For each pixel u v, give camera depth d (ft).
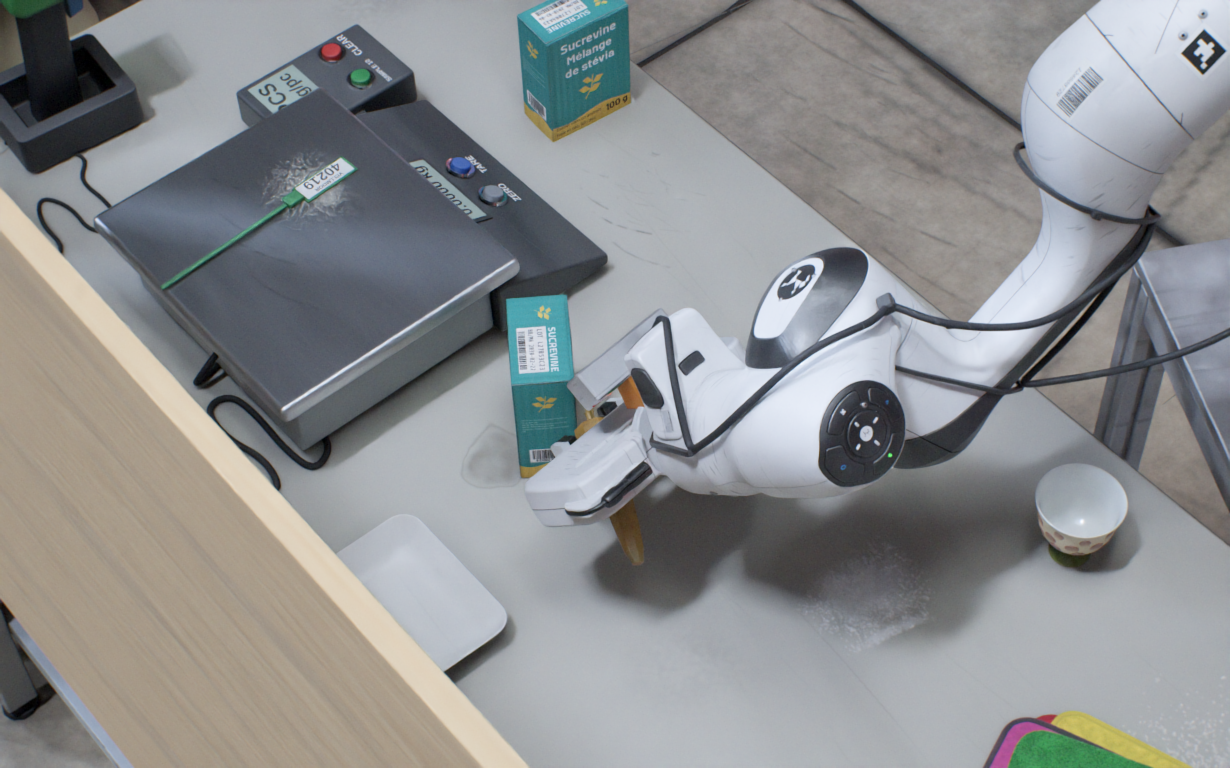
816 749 5.351
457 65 6.882
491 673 5.500
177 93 6.825
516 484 5.865
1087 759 5.278
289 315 5.819
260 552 3.093
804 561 5.695
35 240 3.321
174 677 4.199
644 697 5.450
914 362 4.929
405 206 6.060
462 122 6.724
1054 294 4.942
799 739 5.369
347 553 5.651
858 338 4.794
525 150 6.644
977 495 5.817
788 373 4.811
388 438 5.968
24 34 6.418
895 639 5.543
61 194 6.562
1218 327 6.637
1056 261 4.937
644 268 6.338
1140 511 5.776
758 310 4.954
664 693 5.456
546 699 5.451
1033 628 5.556
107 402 3.376
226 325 5.801
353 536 5.768
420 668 2.840
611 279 6.314
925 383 4.954
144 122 6.747
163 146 6.681
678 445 5.010
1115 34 4.643
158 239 5.998
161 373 3.155
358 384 5.879
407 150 6.423
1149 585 5.631
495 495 5.843
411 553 5.712
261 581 3.183
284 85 6.602
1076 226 4.831
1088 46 4.672
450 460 5.918
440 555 5.656
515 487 5.858
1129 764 5.268
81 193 6.563
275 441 5.950
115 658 4.657
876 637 5.547
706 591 5.642
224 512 3.139
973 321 5.118
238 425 6.005
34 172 6.606
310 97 6.335
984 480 5.847
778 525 5.767
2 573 5.373
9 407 4.080
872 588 5.637
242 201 6.082
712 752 5.350
